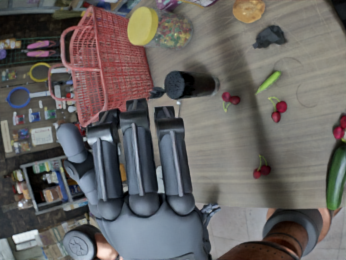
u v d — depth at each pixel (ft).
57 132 0.311
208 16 1.682
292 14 1.150
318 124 1.214
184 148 0.351
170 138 0.337
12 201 4.479
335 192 1.046
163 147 0.339
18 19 4.934
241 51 1.546
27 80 5.247
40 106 5.530
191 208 0.307
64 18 5.925
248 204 1.754
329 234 3.670
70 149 0.312
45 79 5.563
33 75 5.304
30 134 5.213
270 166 1.552
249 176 1.710
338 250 3.427
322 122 1.189
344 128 1.017
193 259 0.329
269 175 1.568
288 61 1.287
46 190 4.674
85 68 1.765
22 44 5.138
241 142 1.719
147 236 0.289
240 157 1.750
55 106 5.895
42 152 5.480
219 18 1.608
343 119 1.010
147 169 0.313
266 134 1.538
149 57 2.374
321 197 1.242
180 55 2.024
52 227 9.942
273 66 1.383
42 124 5.530
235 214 5.834
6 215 4.220
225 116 1.790
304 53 1.180
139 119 0.331
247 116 1.635
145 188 0.298
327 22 0.978
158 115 0.401
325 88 1.127
